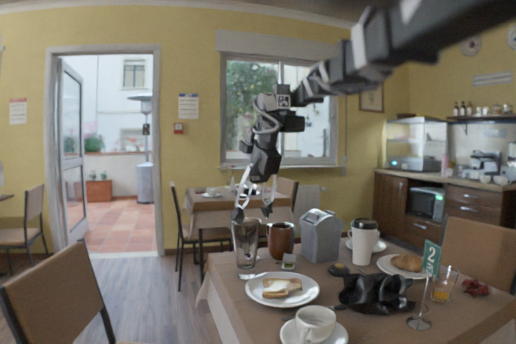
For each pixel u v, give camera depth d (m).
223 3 2.783
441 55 2.989
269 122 0.620
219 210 2.078
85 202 3.673
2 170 2.373
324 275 0.863
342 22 3.187
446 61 2.969
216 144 2.984
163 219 2.917
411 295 0.699
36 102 2.415
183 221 2.978
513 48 2.078
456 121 2.933
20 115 2.375
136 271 2.527
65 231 2.778
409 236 2.929
